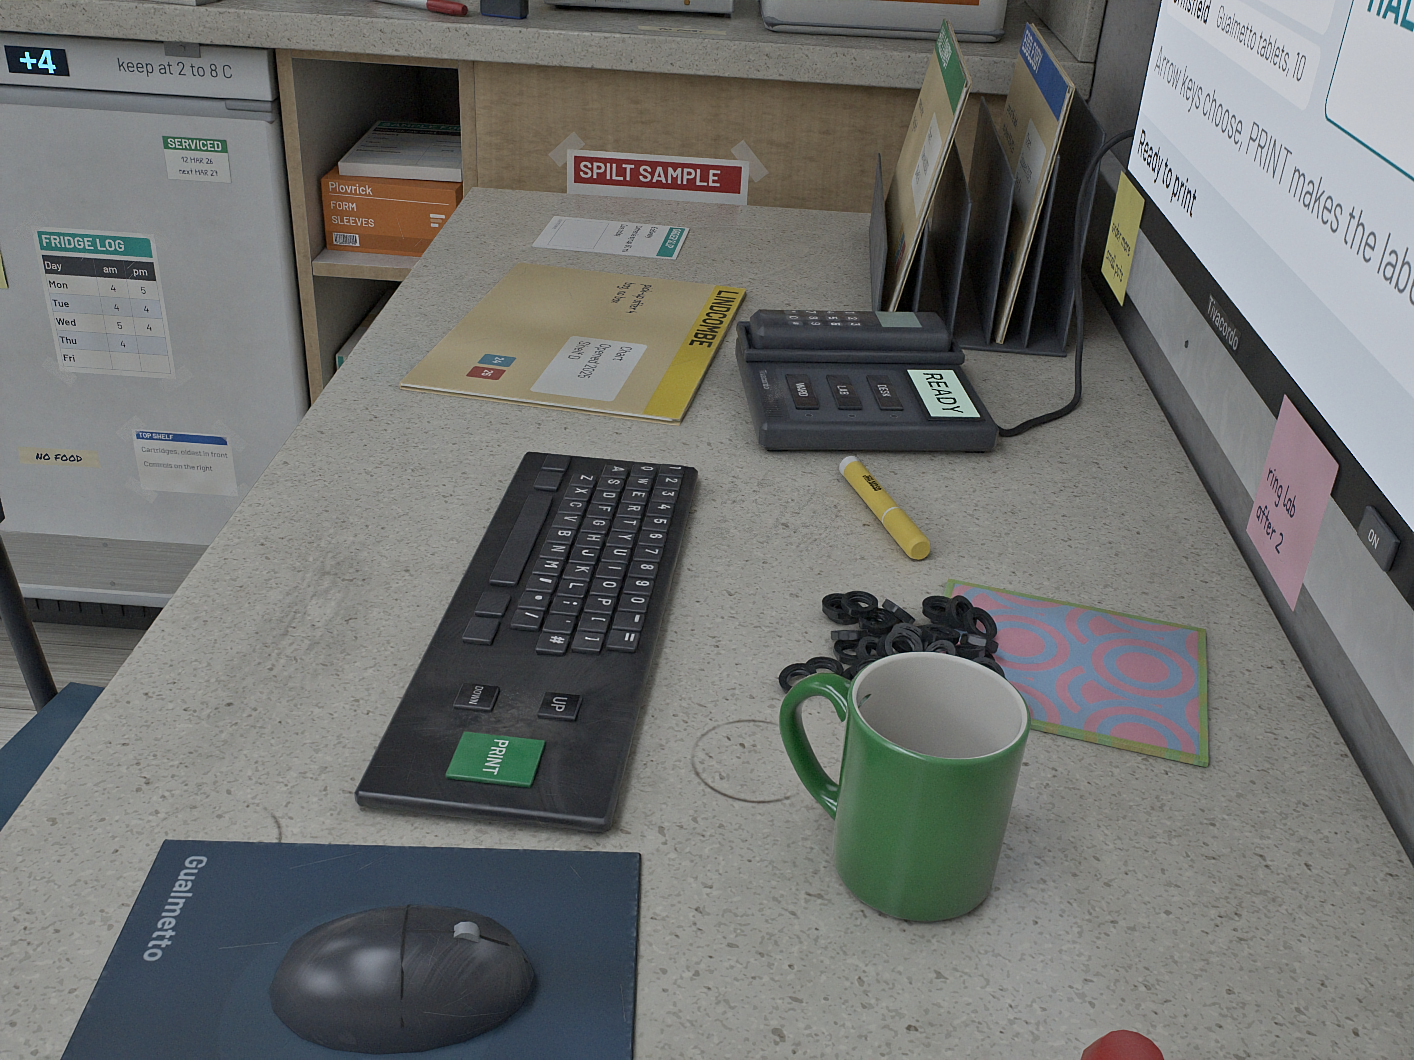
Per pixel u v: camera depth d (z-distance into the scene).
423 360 1.117
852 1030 0.562
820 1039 0.558
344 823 0.653
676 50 1.485
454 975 0.537
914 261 1.257
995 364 1.187
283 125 1.593
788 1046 0.554
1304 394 0.606
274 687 0.741
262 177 1.614
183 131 1.592
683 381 1.107
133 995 0.556
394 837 0.646
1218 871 0.655
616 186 1.594
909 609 0.841
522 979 0.555
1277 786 0.712
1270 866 0.660
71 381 1.757
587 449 1.006
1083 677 0.781
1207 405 0.950
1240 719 0.761
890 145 1.556
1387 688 0.662
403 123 1.852
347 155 1.702
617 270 1.346
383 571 0.848
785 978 0.584
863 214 1.550
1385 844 0.677
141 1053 0.532
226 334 1.715
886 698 0.637
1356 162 0.569
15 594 1.099
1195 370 0.981
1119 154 1.352
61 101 1.582
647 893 0.623
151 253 1.667
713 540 0.901
